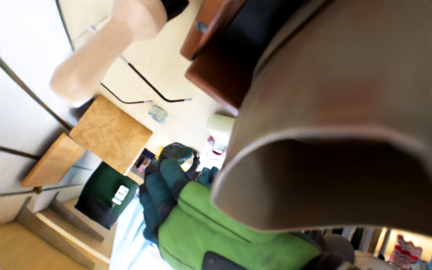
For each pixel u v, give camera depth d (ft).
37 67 0.922
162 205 0.500
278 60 0.265
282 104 0.204
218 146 1.238
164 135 1.652
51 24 0.823
